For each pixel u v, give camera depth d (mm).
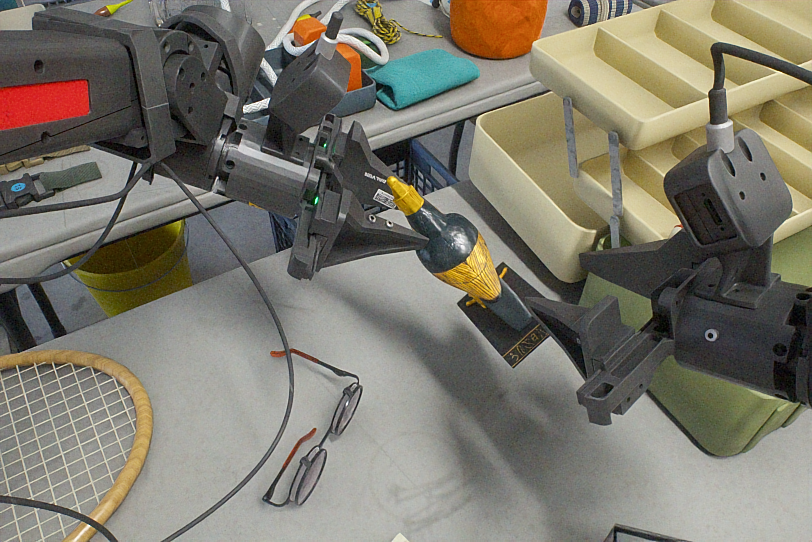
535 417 578
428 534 506
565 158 792
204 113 386
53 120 285
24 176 787
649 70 582
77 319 1593
